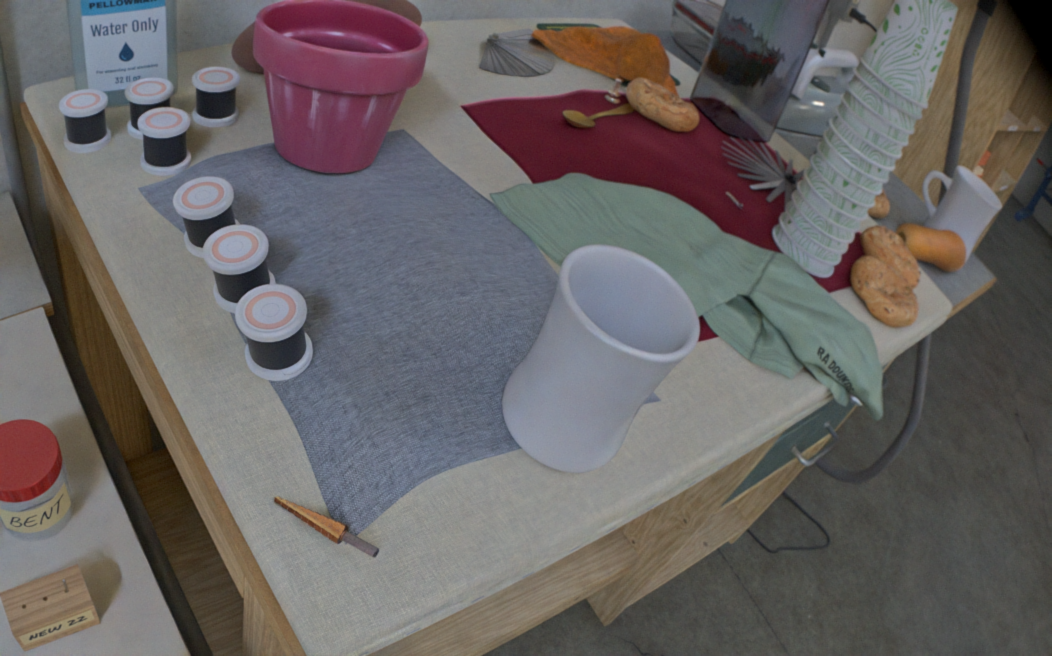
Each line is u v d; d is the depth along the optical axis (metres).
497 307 0.552
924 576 1.455
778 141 0.792
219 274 0.508
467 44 0.828
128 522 0.594
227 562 0.559
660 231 0.610
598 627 1.381
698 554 1.379
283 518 0.446
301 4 0.591
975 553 1.497
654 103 0.722
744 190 0.696
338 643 0.406
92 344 1.043
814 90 0.813
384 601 0.419
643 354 0.369
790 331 0.533
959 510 1.578
